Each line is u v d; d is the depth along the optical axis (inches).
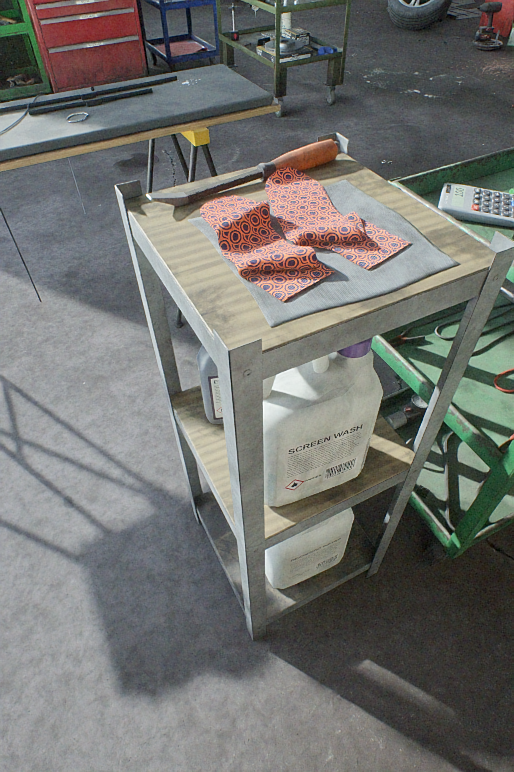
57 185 108.54
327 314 19.76
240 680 43.53
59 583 49.69
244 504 25.94
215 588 48.96
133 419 63.67
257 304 20.30
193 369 69.46
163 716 41.88
